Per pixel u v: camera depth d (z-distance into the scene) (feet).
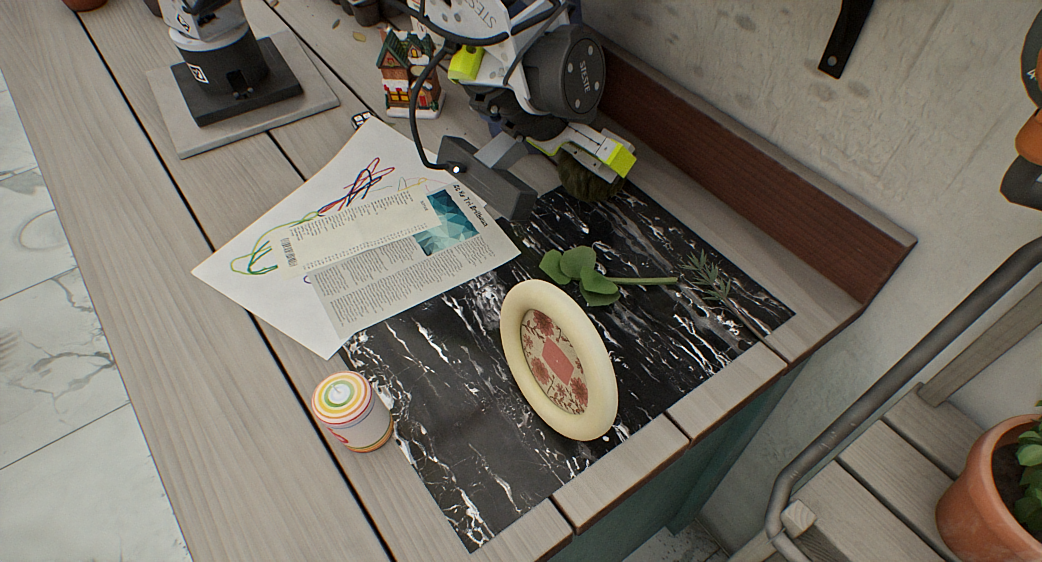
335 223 2.155
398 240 2.101
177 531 4.328
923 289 1.766
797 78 1.743
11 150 6.894
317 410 1.470
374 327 1.887
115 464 4.638
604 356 1.328
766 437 2.940
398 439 1.663
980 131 1.414
